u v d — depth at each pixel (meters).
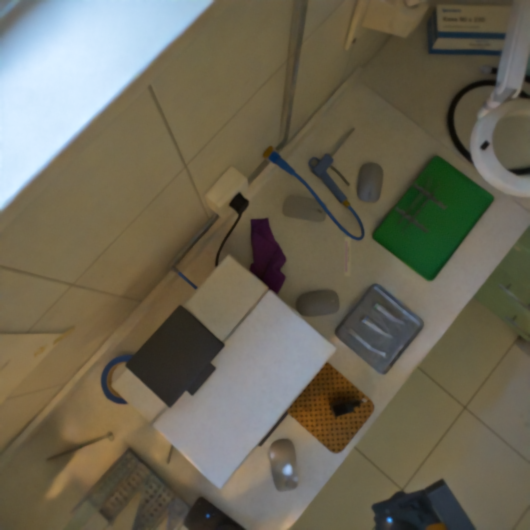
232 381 0.712
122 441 1.002
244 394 0.709
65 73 0.388
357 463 1.844
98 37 0.394
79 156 0.441
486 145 0.740
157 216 0.725
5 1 0.393
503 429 1.872
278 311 0.732
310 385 1.023
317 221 1.079
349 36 0.855
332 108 1.135
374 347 1.038
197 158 0.691
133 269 0.812
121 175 0.536
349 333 1.030
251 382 0.712
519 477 1.839
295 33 0.660
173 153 0.609
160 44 0.394
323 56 0.842
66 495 0.982
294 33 0.657
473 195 1.104
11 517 0.973
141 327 1.046
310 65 0.817
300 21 0.602
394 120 1.142
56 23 0.396
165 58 0.402
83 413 1.012
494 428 1.872
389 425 1.871
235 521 0.973
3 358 0.620
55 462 0.993
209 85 0.557
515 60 0.668
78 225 0.536
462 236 1.085
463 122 1.142
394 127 1.138
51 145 0.376
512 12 0.696
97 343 0.961
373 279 1.070
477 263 1.079
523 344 1.851
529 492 1.829
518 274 1.460
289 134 1.041
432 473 1.839
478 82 1.144
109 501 0.977
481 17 1.120
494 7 1.126
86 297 0.721
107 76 0.388
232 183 0.835
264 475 0.992
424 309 1.059
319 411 1.013
